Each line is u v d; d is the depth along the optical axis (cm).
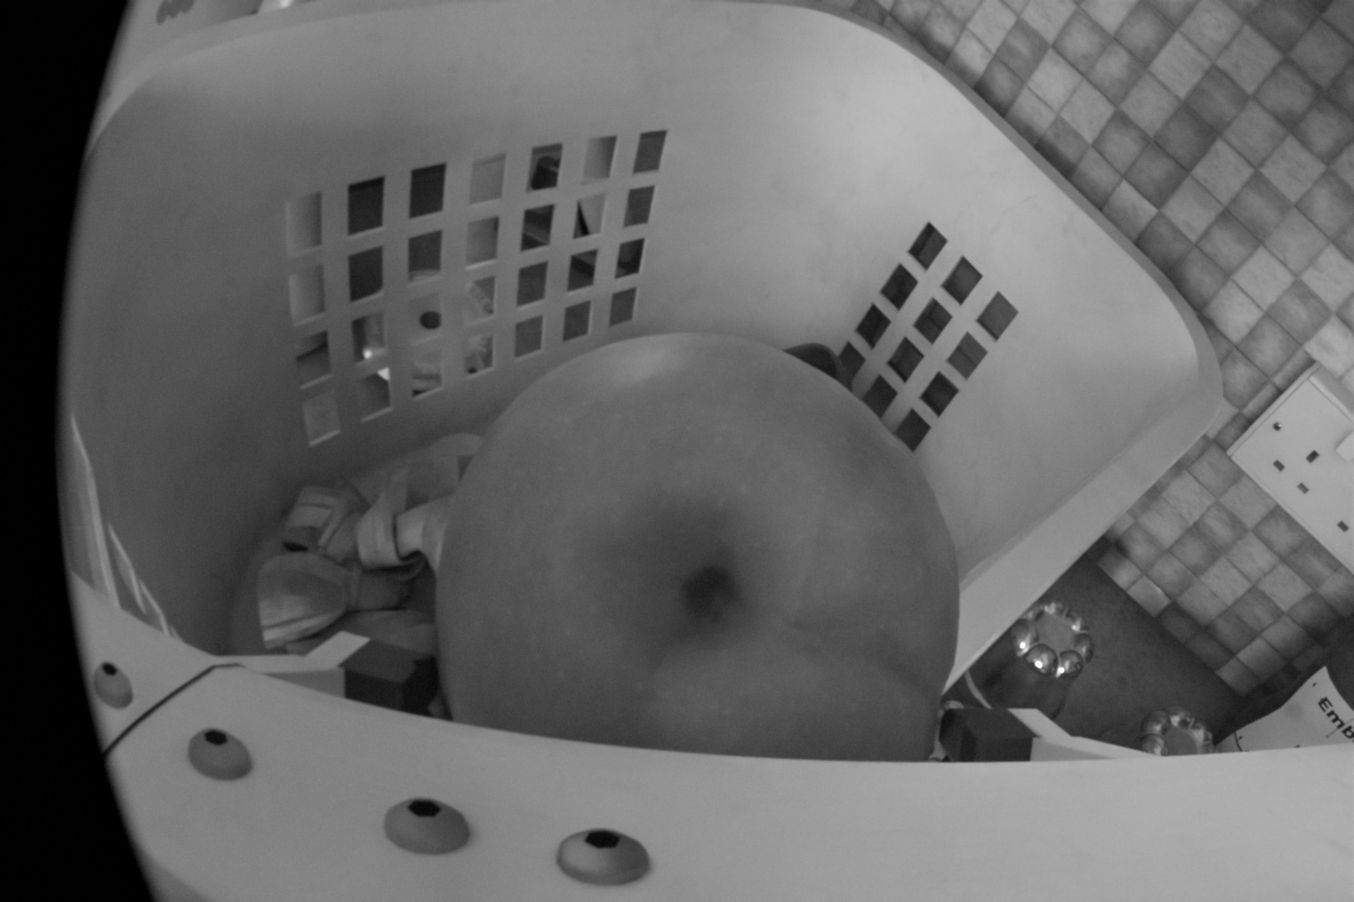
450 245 27.2
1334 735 52.1
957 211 49.1
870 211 49.8
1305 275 52.4
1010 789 6.6
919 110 47.7
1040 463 49.6
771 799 5.1
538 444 6.9
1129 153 52.5
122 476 8.0
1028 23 51.0
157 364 11.0
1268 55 48.1
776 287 50.4
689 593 8.1
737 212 45.7
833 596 8.6
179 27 10.9
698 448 7.8
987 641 23.7
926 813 5.7
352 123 18.8
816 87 44.6
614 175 35.3
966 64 53.1
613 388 7.5
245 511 18.5
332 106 17.4
